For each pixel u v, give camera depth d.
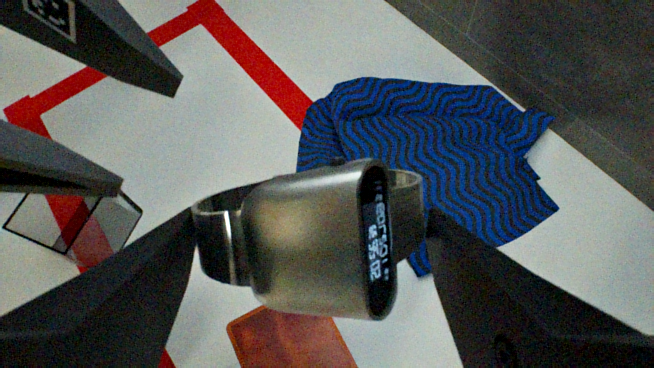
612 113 0.415
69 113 0.561
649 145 0.401
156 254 0.098
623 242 0.427
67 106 0.567
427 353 0.393
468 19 0.502
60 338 0.068
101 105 0.563
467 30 0.514
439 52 0.562
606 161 0.455
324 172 0.098
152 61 0.110
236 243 0.106
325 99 0.526
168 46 0.604
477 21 0.493
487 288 0.091
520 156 0.450
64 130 0.548
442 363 0.388
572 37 0.404
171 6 0.644
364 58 0.566
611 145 0.438
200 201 0.124
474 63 0.538
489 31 0.486
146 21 0.633
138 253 0.097
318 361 0.382
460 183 0.456
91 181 0.095
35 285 0.452
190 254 0.120
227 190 0.135
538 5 0.414
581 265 0.420
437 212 0.121
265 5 0.629
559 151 0.481
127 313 0.088
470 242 0.104
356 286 0.098
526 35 0.447
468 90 0.519
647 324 0.389
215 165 0.506
